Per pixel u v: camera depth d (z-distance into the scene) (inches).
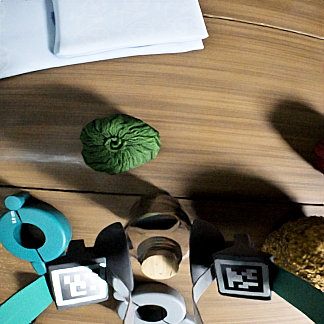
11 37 6.13
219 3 7.18
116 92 7.44
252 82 7.93
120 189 8.06
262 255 3.50
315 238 6.94
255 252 3.66
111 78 7.32
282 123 8.34
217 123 8.06
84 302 3.43
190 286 9.11
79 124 7.48
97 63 7.15
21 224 7.59
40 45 6.36
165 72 7.51
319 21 7.74
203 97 7.83
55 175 7.68
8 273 8.06
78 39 6.28
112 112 7.55
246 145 8.33
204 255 4.34
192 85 7.71
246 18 7.42
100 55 6.78
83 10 6.16
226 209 8.67
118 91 7.44
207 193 8.47
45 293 3.02
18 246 7.17
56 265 3.09
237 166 8.43
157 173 8.12
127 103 7.56
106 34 6.41
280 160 8.59
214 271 4.00
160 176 8.16
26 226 7.85
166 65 7.47
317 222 7.47
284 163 8.63
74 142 7.57
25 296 2.56
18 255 7.23
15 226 7.04
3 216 6.94
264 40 7.67
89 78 7.22
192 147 8.11
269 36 7.66
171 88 7.64
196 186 8.38
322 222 7.47
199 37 6.82
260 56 7.78
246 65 7.79
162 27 6.56
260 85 7.99
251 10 7.37
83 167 7.77
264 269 3.47
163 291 8.35
